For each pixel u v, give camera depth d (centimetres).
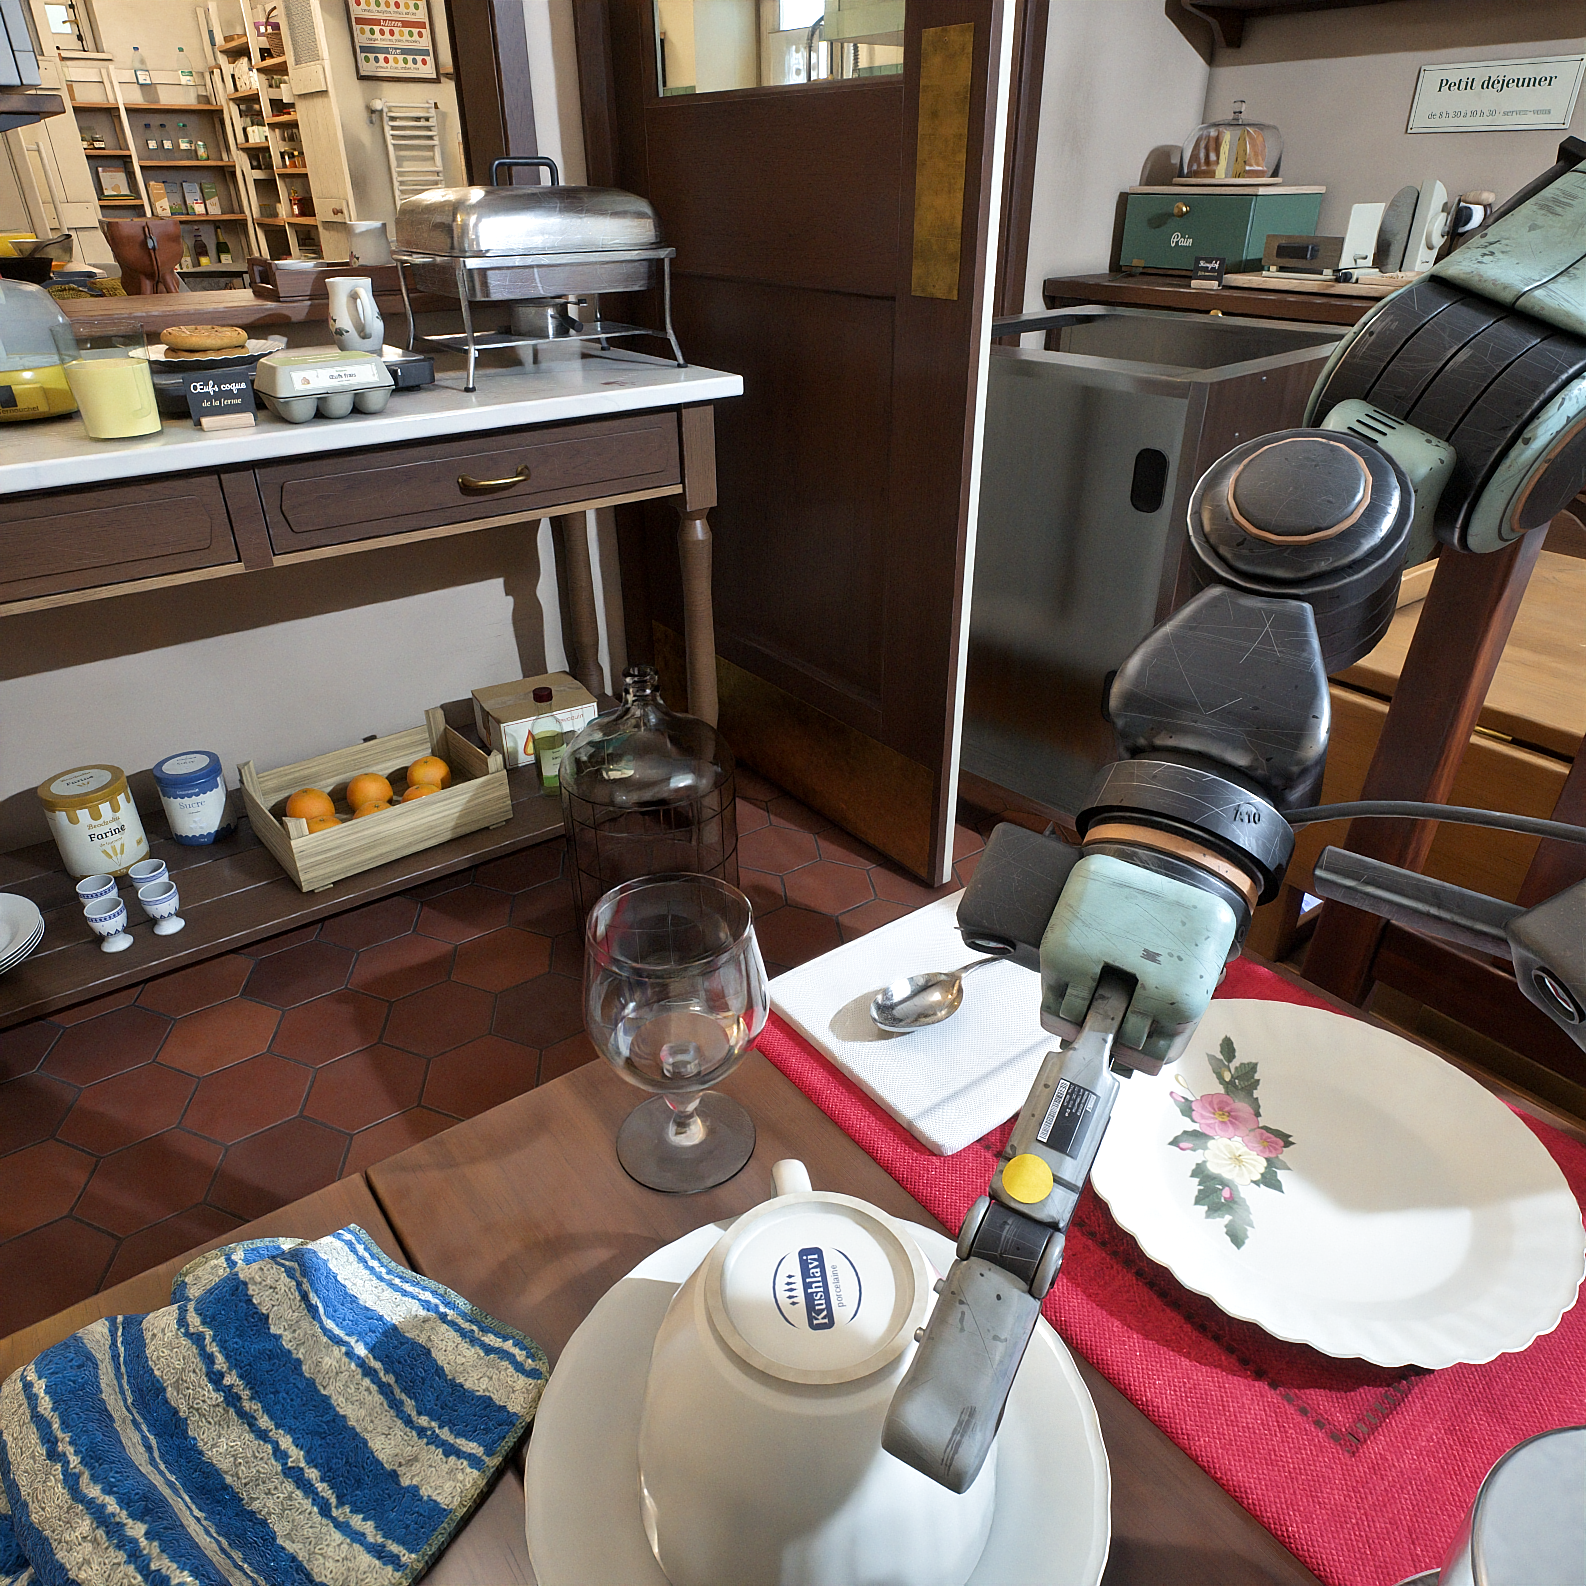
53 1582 32.2
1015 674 212.3
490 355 196.0
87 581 137.4
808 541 202.0
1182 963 21.5
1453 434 25.6
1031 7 247.3
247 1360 37.2
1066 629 200.1
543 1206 48.2
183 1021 172.6
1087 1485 35.8
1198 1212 46.8
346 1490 36.9
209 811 186.9
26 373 140.6
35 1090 159.8
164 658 193.9
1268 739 23.7
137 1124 153.9
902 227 160.4
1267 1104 52.2
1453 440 25.6
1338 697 82.2
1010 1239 19.6
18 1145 150.7
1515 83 237.5
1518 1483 15.5
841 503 191.2
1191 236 272.0
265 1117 154.9
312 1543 35.7
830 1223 35.5
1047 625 202.9
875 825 210.0
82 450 130.3
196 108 727.3
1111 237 290.8
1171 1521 36.8
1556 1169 46.8
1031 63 252.8
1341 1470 37.9
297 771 193.5
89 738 191.7
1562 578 98.9
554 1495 35.7
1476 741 75.4
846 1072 54.4
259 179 792.3
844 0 337.6
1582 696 76.9
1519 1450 15.9
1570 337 25.5
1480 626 60.7
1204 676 24.8
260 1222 47.6
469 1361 41.4
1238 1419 39.5
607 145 203.8
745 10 456.4
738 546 220.9
